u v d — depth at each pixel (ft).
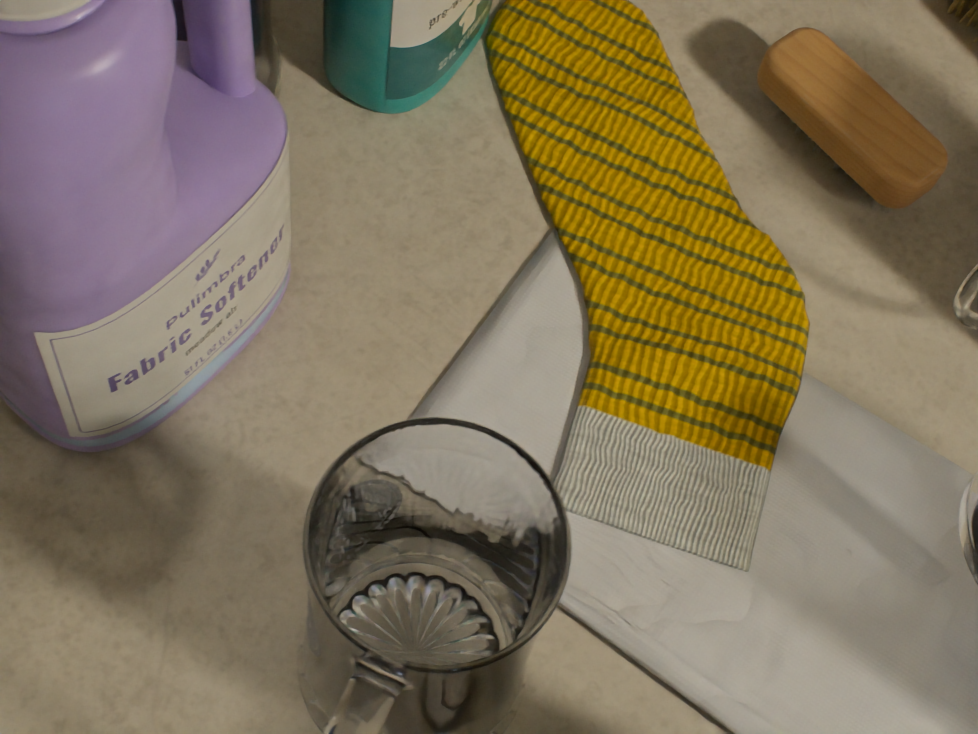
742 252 2.170
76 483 1.931
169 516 1.924
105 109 1.372
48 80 1.337
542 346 2.080
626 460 1.999
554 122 2.238
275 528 1.931
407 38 2.064
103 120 1.377
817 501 2.016
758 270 2.159
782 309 2.133
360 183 2.176
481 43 2.310
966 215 2.256
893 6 2.426
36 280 1.521
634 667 1.896
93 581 1.876
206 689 1.831
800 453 2.045
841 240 2.214
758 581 1.957
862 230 2.226
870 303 2.171
